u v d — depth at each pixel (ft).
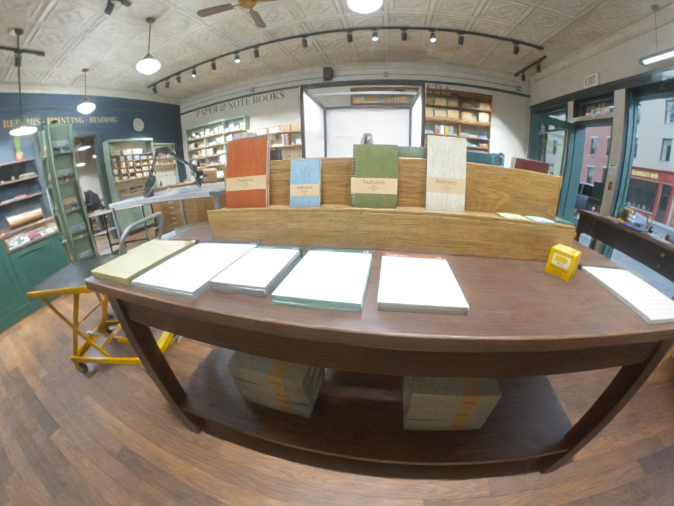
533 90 11.390
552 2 4.041
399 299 1.211
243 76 14.116
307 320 1.149
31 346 3.150
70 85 6.607
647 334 0.780
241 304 1.269
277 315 1.183
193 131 17.182
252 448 2.563
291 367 2.301
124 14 4.138
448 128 14.299
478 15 6.426
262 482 2.147
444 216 1.808
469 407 1.943
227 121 16.190
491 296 1.298
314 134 7.533
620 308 1.018
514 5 5.060
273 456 2.491
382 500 1.988
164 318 1.613
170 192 7.157
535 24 5.722
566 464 1.834
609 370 2.987
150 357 2.011
